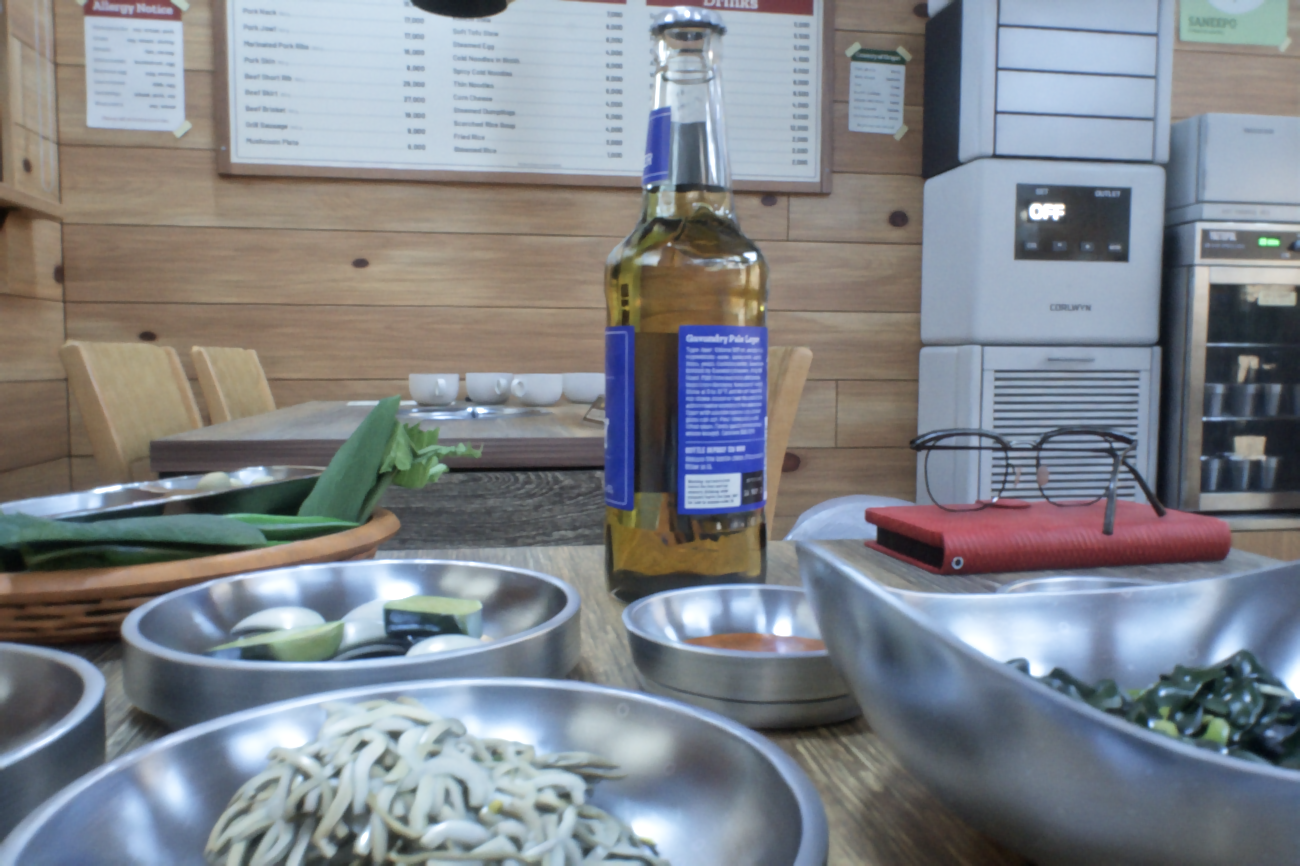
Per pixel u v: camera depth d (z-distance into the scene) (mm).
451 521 1329
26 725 250
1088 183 2411
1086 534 498
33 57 2202
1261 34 2798
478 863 154
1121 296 2446
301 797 158
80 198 2343
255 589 357
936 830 221
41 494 2225
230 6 2353
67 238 2345
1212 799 152
